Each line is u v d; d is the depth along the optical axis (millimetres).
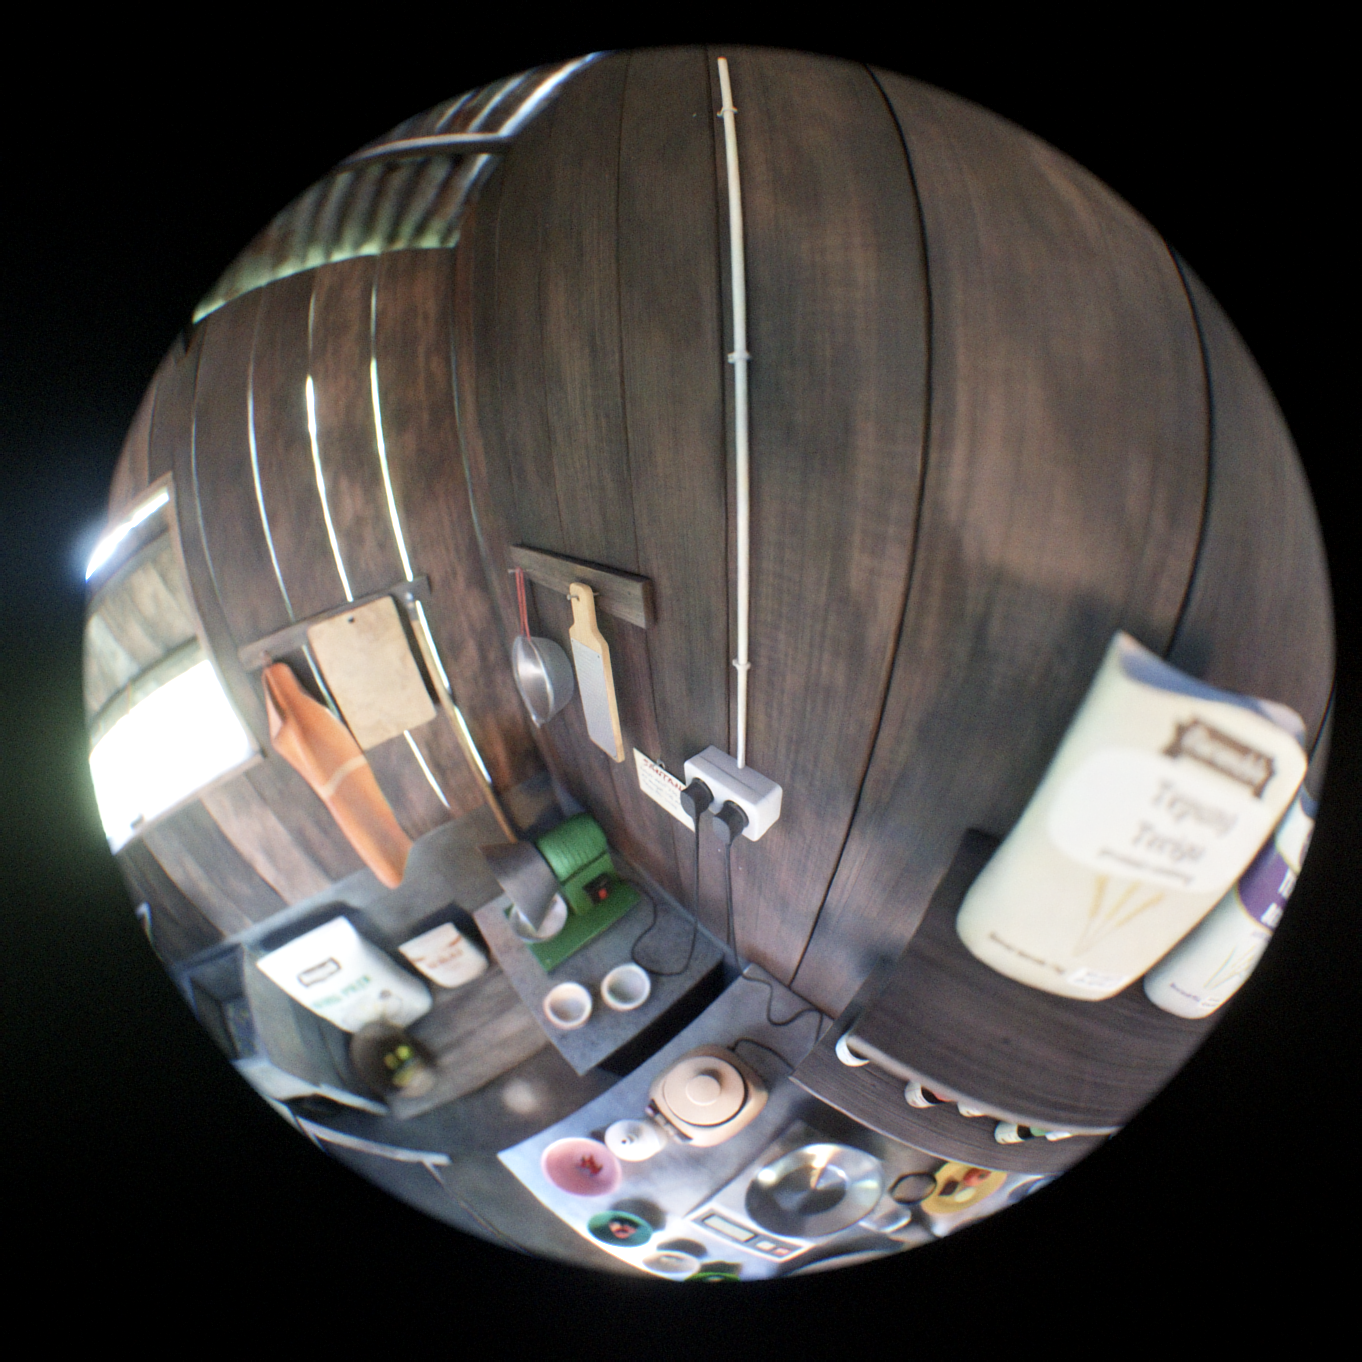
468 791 1139
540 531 649
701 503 370
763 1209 222
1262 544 74
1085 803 132
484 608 1018
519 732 1222
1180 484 112
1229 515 90
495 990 1113
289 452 521
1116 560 158
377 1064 662
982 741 260
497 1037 949
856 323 205
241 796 586
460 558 925
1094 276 87
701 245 241
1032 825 160
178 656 568
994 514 203
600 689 553
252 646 566
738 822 433
